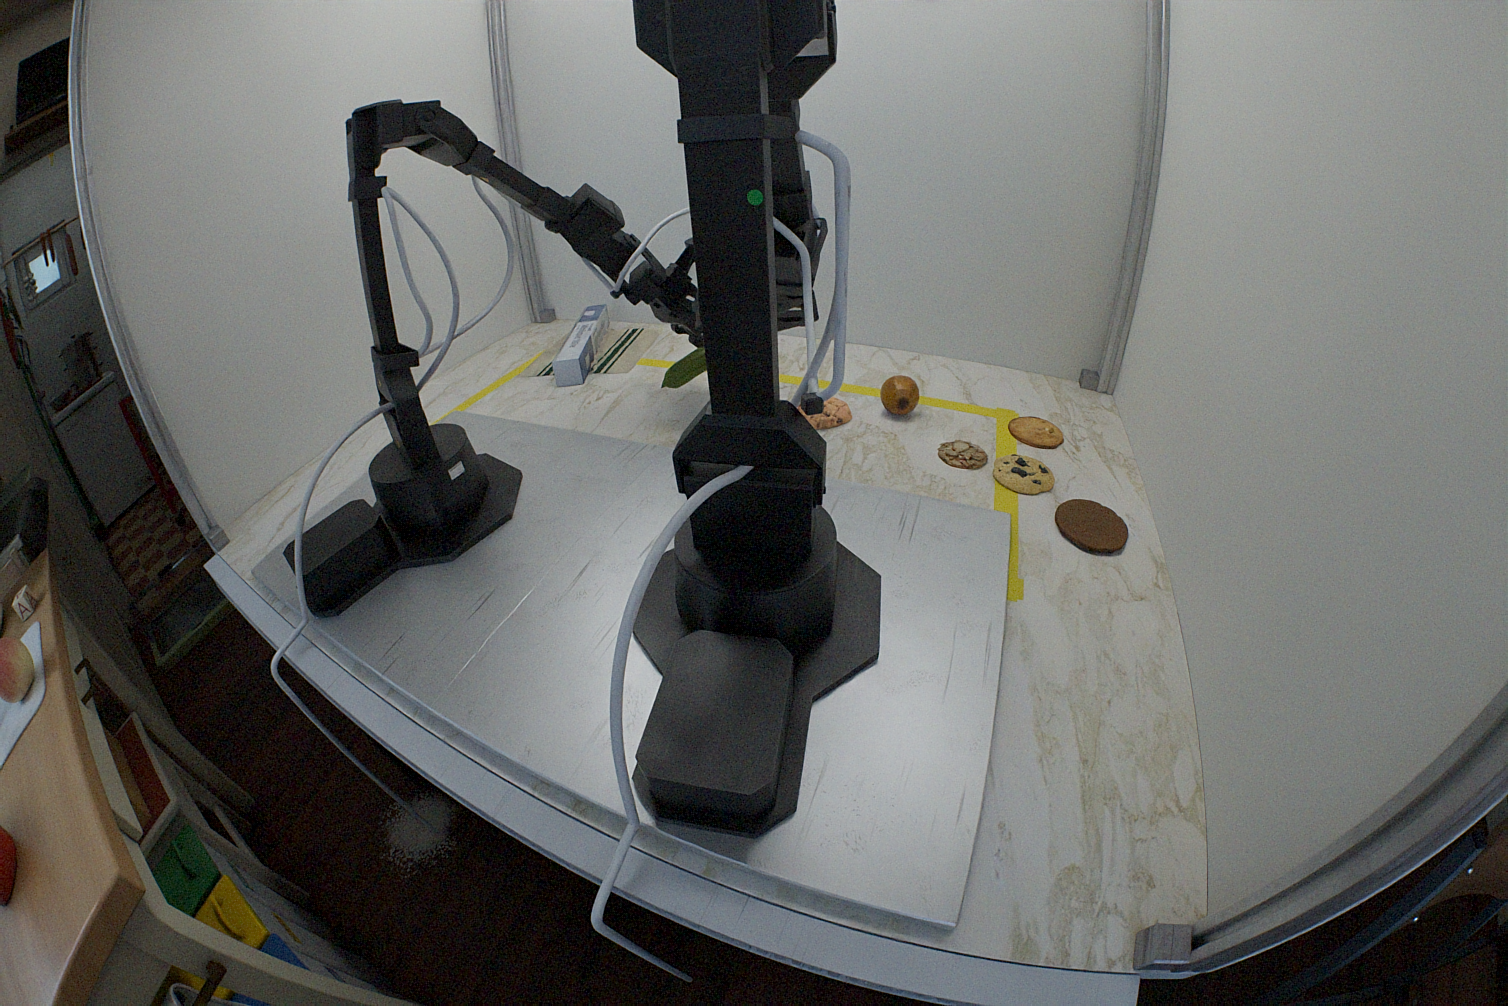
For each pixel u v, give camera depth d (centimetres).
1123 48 52.3
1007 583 47.7
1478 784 5.8
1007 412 76.9
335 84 55.6
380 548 49.5
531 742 36.0
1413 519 15.2
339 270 70.8
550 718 37.8
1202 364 46.6
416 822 95.1
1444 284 11.7
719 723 31.9
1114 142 61.8
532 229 107.7
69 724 20.7
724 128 22.7
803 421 35.6
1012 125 66.8
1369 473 19.5
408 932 74.6
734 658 35.9
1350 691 17.9
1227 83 33.7
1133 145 60.7
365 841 89.0
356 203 37.7
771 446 34.5
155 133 30.9
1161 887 25.5
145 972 12.5
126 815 23.3
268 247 56.9
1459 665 10.0
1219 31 31.9
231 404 57.9
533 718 37.7
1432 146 9.6
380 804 97.1
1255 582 31.6
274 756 101.2
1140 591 47.5
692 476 37.7
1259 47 25.3
